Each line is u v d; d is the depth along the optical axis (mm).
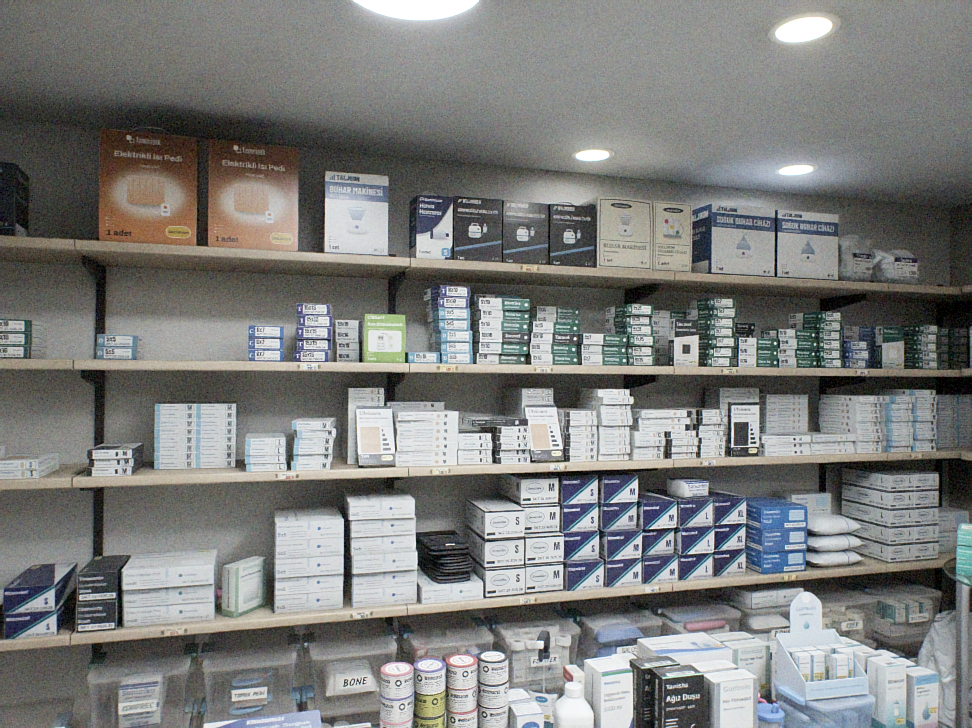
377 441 2248
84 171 2282
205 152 2385
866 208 3162
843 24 1578
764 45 1682
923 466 3251
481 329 2314
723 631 2597
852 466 3025
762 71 1827
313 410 2483
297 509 2358
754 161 2601
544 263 2390
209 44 1702
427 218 2267
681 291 2853
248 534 2422
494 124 2235
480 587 2306
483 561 2333
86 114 2178
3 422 2217
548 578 2386
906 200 3161
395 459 2262
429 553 2287
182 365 2046
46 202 2252
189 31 1637
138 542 2325
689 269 2547
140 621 2041
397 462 2255
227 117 2193
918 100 2011
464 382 2638
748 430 2611
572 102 2048
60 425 2262
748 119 2172
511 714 1708
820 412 2928
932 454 2827
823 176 2789
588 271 2407
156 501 2341
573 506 2455
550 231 2387
